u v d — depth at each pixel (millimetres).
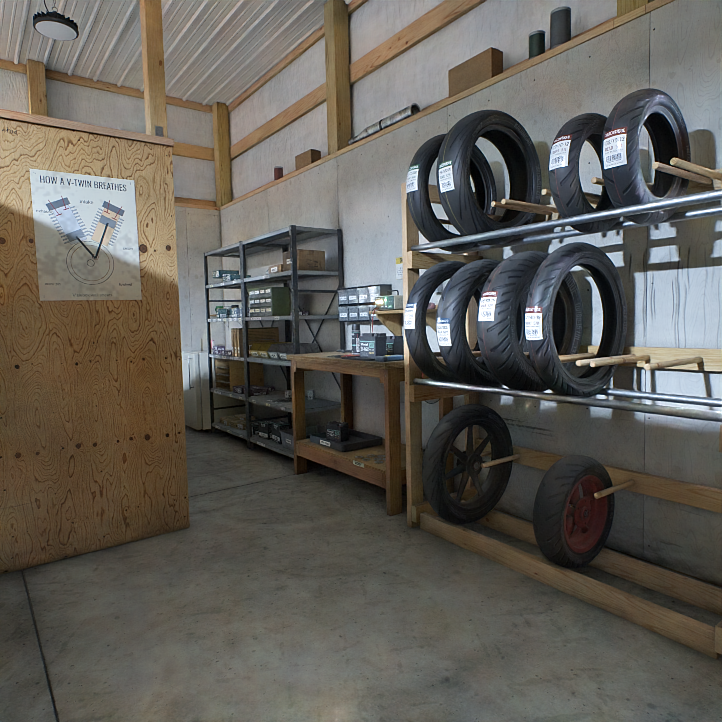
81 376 2670
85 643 1956
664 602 2140
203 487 3776
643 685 1667
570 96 2647
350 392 4283
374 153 3903
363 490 3627
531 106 2828
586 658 1804
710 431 2234
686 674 1713
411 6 3766
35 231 2528
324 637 1958
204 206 6136
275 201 5154
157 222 2853
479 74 3091
